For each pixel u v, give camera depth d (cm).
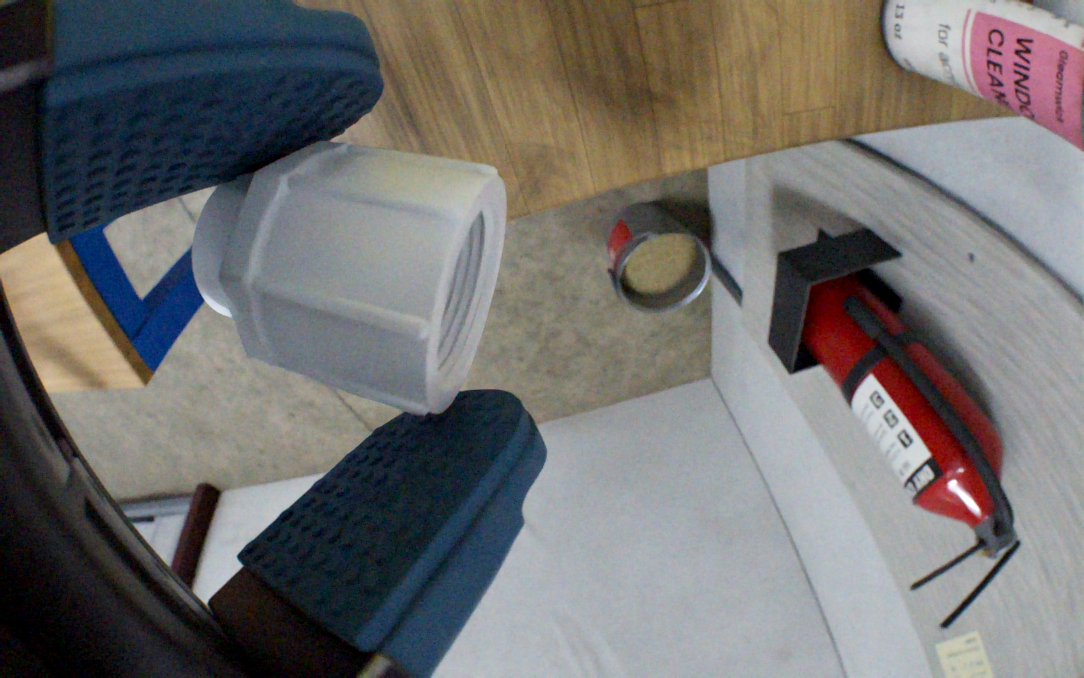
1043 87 8.5
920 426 35.0
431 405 6.2
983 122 28.2
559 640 120.8
